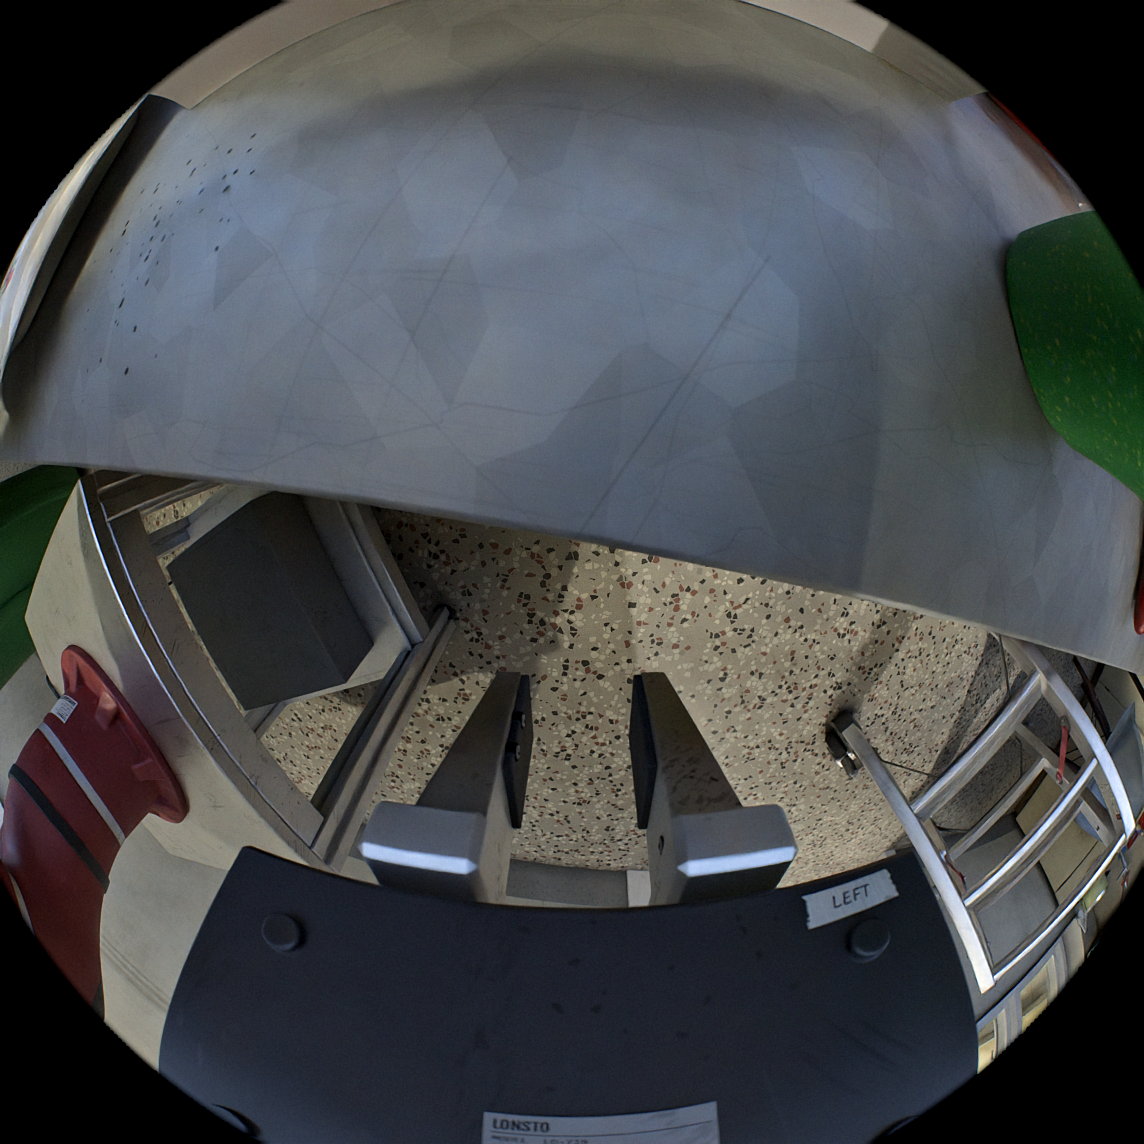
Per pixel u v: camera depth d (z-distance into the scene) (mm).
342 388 53
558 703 822
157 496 239
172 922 461
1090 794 306
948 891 415
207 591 484
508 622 763
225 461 57
